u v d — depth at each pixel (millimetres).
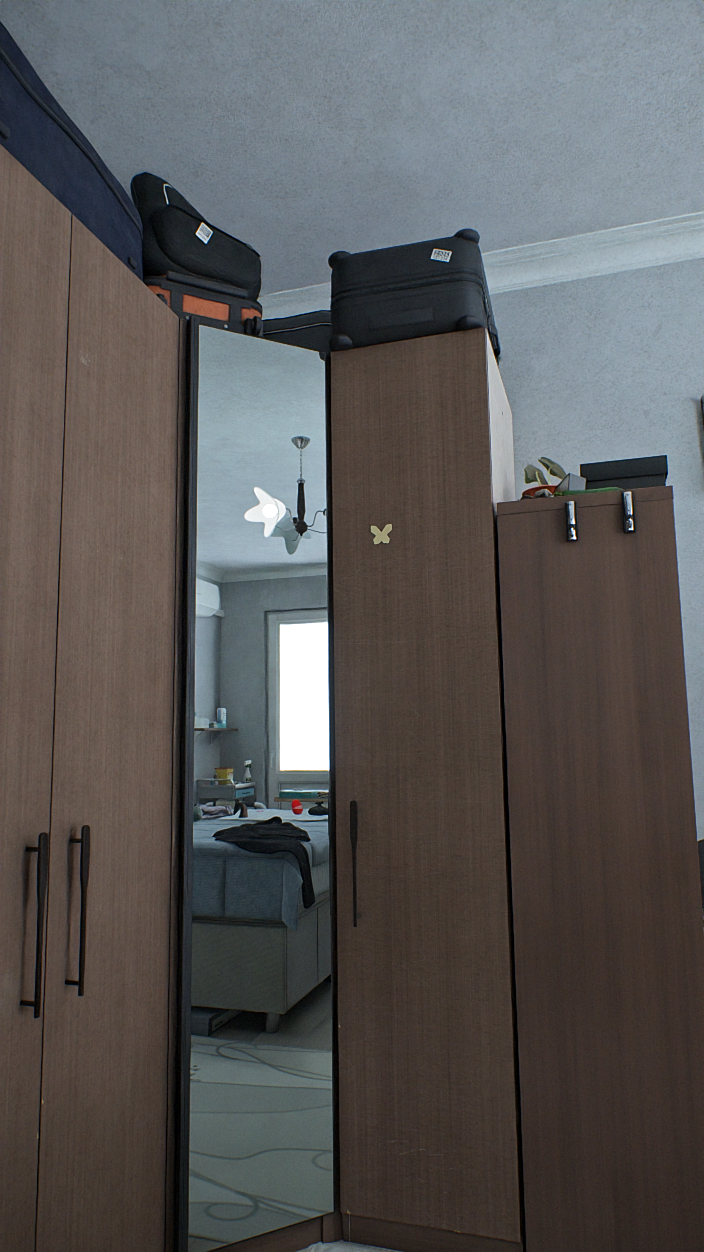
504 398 2473
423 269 2137
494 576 2015
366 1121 1942
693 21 1814
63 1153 1451
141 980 1716
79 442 1611
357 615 2110
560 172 2295
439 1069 1907
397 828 2008
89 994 1546
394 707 2049
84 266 1659
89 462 1639
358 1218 1940
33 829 1422
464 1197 1855
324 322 2518
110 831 1639
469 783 1969
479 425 2075
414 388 2142
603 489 2078
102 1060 1573
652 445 2544
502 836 1930
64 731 1517
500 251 2657
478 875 1936
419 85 1981
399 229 2542
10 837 1367
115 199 1829
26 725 1419
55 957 1459
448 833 1969
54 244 1569
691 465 2501
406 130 2127
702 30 1837
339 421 2195
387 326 2142
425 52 1886
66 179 1652
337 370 2216
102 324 1710
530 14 1790
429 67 1928
